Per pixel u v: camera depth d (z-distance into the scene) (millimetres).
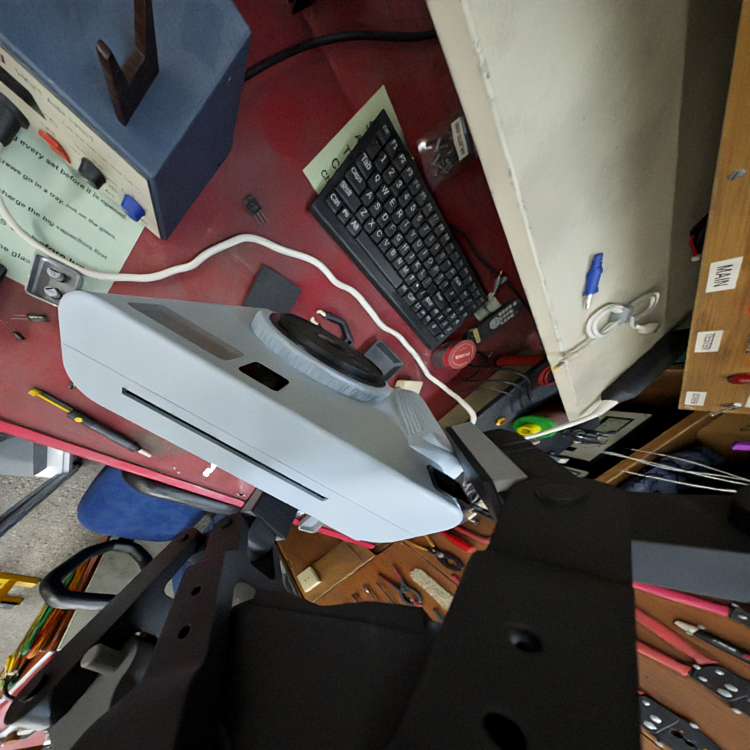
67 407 373
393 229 351
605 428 705
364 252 365
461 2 135
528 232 212
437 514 66
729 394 284
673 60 175
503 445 60
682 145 209
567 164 192
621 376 356
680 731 360
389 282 396
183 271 326
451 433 69
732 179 162
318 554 1029
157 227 277
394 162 311
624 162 203
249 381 57
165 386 61
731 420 546
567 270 242
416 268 389
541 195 198
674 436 555
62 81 171
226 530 76
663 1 157
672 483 551
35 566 1403
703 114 200
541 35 150
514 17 143
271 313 100
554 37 152
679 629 411
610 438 681
